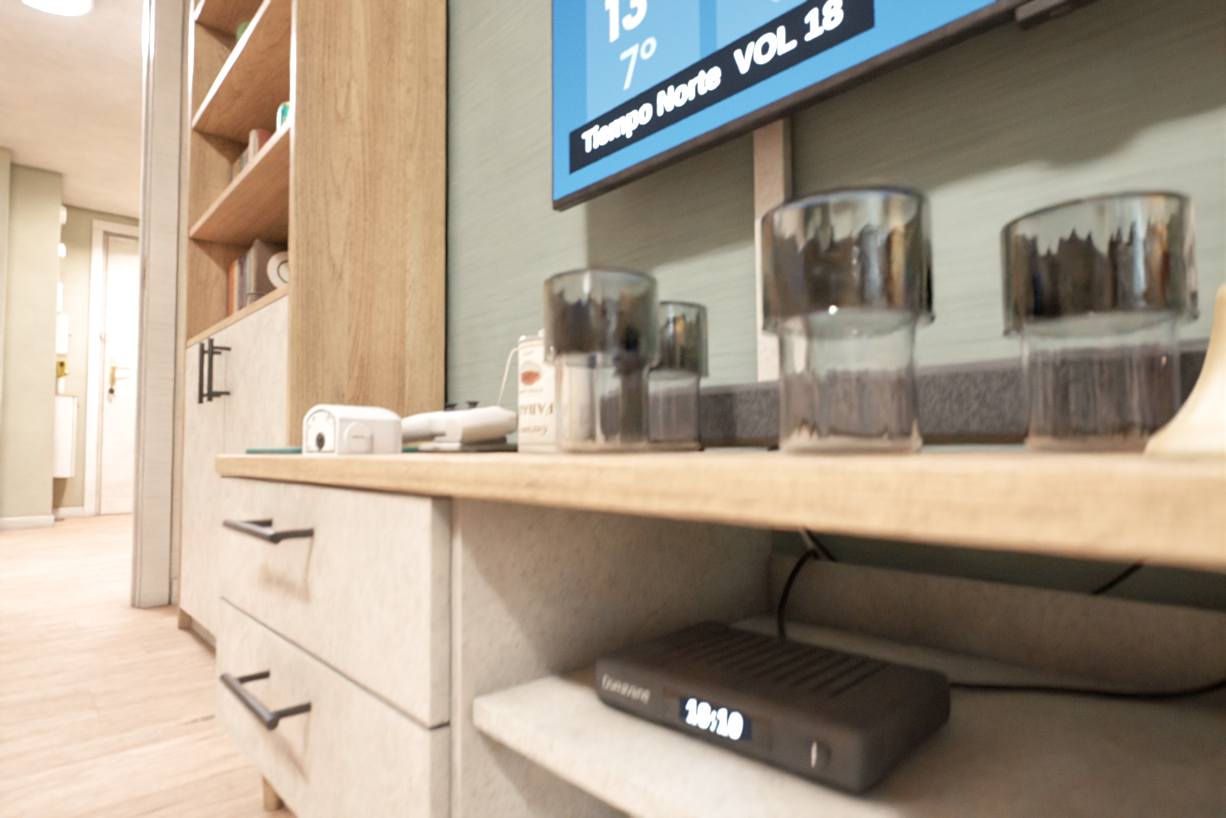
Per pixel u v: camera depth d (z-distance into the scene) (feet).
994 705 1.499
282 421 3.896
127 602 6.898
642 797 1.156
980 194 2.079
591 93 2.965
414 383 4.296
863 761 1.090
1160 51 1.763
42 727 3.777
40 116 11.782
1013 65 2.020
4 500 13.364
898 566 2.235
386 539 1.719
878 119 2.328
